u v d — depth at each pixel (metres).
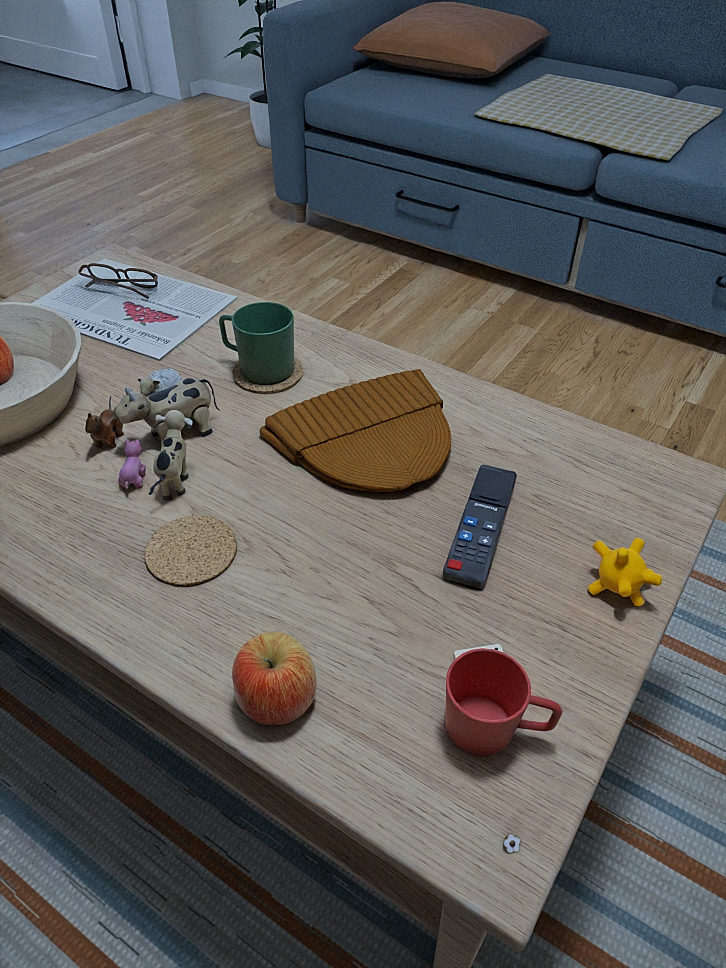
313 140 2.195
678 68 2.197
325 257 2.296
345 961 0.940
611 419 1.733
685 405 1.772
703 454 1.646
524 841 0.603
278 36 2.049
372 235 2.405
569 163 1.808
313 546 0.830
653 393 1.805
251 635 0.745
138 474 0.913
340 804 0.624
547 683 0.707
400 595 0.782
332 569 0.807
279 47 2.064
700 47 2.137
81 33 3.358
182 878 1.009
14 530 0.845
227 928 0.966
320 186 2.282
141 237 2.389
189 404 0.923
